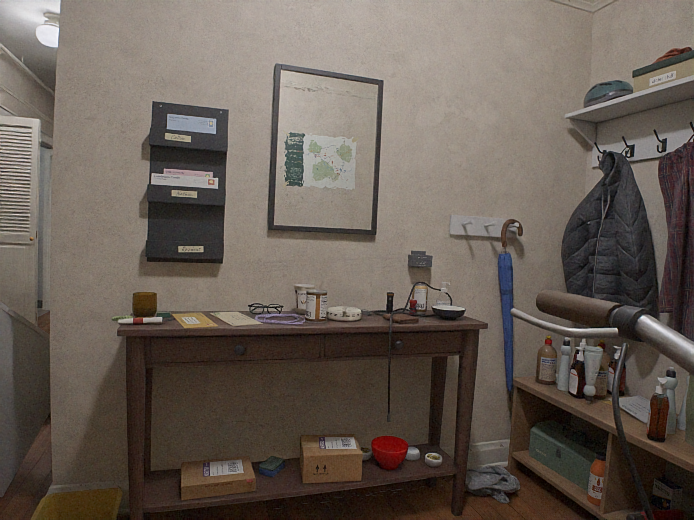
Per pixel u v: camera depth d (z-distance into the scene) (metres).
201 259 1.721
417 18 1.937
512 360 2.113
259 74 1.747
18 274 3.828
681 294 1.739
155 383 1.697
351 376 1.943
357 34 1.858
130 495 1.379
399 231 1.971
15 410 1.734
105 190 1.604
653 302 1.799
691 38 1.744
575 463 1.869
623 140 1.975
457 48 2.005
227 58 1.706
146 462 1.596
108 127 1.594
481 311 2.127
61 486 1.605
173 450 1.732
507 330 2.086
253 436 1.827
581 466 1.840
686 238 1.709
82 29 1.545
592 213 2.011
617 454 1.644
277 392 1.847
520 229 2.083
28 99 4.555
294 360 1.528
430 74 1.972
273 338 1.499
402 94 1.937
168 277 1.690
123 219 1.629
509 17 2.081
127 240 1.638
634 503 1.695
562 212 2.242
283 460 1.709
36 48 3.916
